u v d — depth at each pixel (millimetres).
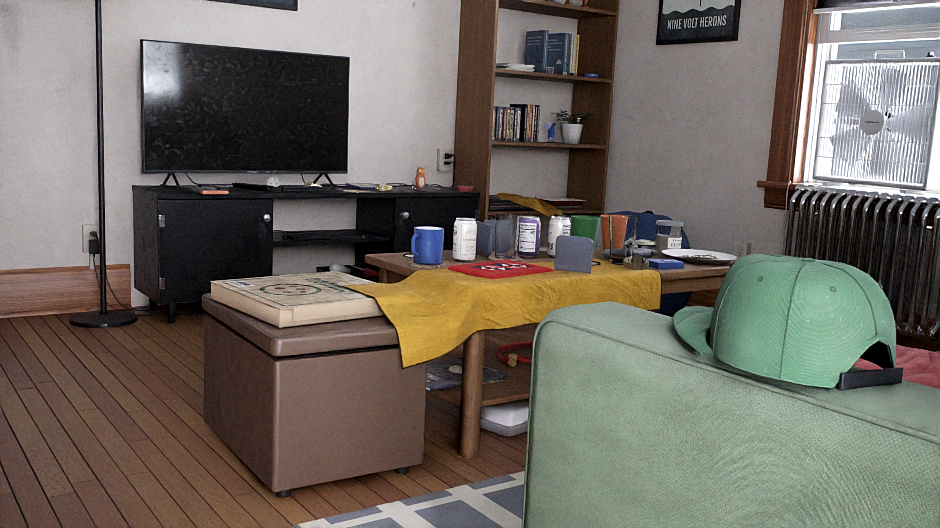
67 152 3529
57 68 3461
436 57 4439
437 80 4464
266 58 3728
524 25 4721
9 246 3462
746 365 869
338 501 1957
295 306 1952
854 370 892
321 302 2007
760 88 4008
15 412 2416
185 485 2001
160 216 3365
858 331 823
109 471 2056
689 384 938
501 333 3618
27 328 3320
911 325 3258
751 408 872
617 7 4642
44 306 3554
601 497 1048
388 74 4299
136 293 3772
